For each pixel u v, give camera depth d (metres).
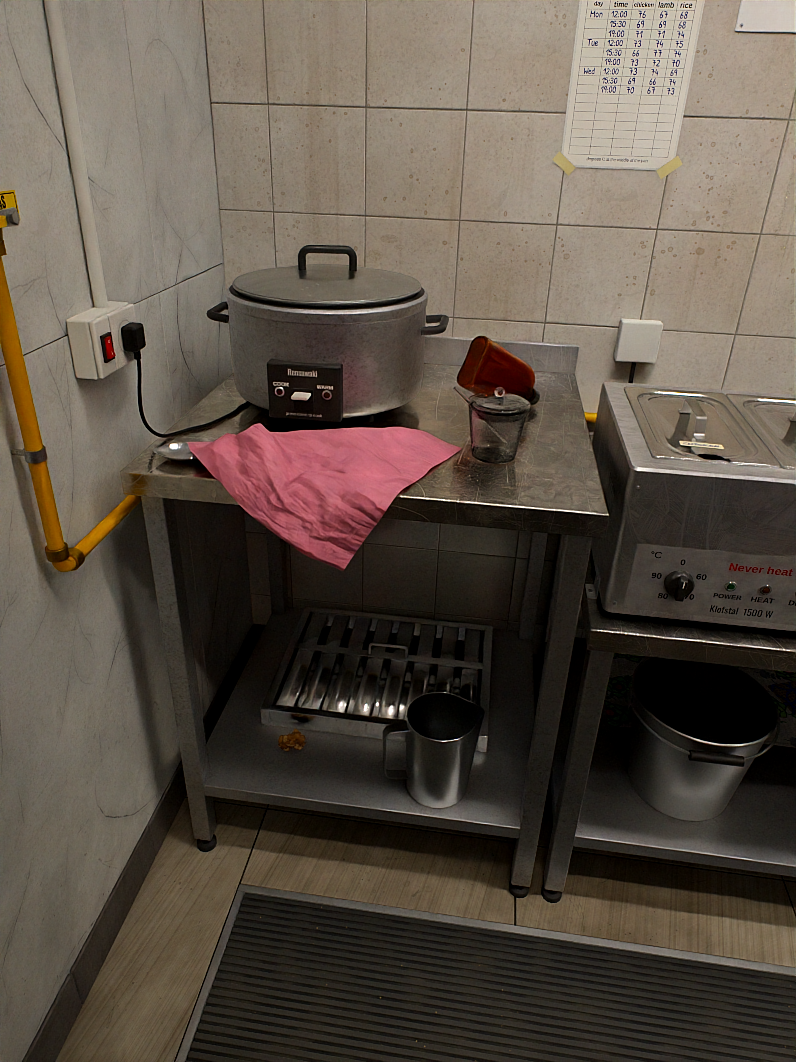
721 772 1.332
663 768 1.378
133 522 1.324
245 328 1.231
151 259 1.300
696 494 1.027
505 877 1.528
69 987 1.231
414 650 1.857
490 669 1.736
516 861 1.440
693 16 1.311
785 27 1.298
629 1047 1.254
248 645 2.061
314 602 2.045
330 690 1.718
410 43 1.393
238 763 1.519
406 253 1.573
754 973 1.368
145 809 1.490
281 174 1.533
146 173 1.254
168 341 1.397
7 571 0.979
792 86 1.341
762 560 1.060
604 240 1.506
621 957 1.390
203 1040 1.245
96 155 1.098
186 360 1.487
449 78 1.410
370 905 1.465
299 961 1.364
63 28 0.956
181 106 1.362
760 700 1.421
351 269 1.300
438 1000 1.312
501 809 1.436
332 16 1.390
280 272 1.286
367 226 1.558
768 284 1.502
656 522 1.056
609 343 1.601
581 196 1.474
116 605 1.289
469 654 1.786
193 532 1.607
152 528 1.187
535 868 1.549
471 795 1.463
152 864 1.532
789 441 1.131
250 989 1.318
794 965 1.383
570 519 1.042
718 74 1.348
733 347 1.569
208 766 1.486
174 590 1.241
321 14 1.391
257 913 1.445
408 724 1.381
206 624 1.739
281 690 1.689
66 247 1.044
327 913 1.448
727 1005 1.317
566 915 1.458
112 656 1.292
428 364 1.649
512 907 1.470
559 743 1.594
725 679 1.490
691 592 1.084
